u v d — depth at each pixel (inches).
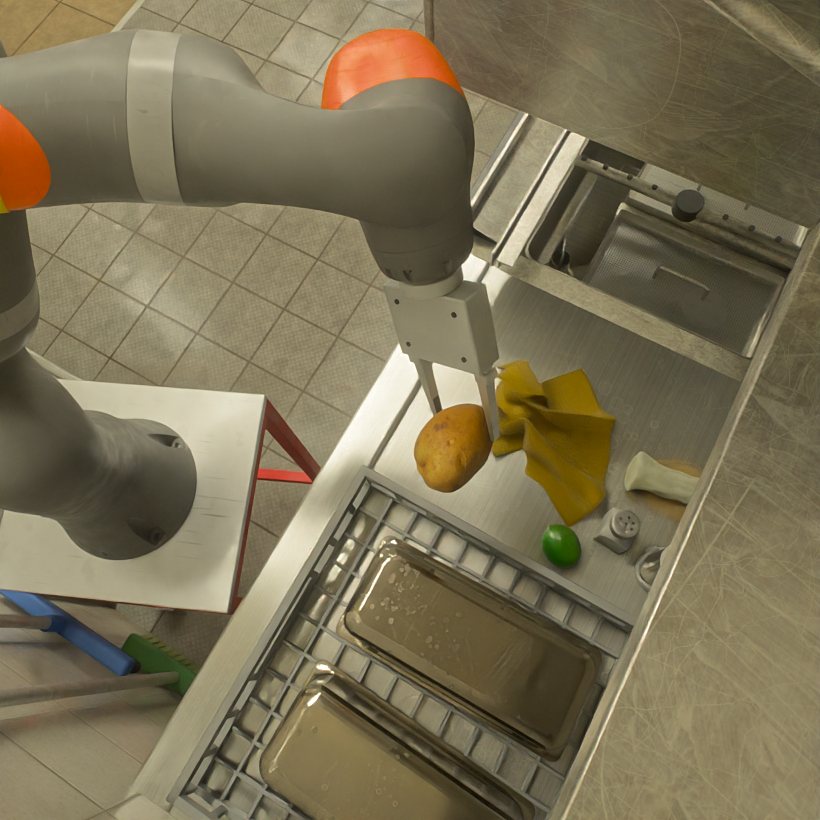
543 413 43.47
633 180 52.87
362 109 20.85
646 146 31.86
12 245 26.63
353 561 42.79
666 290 54.03
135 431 43.17
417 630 36.18
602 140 32.97
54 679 47.54
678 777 18.00
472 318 26.71
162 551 46.06
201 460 47.91
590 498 42.01
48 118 20.38
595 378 45.60
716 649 18.92
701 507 20.17
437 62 22.71
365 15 102.19
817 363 21.32
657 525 42.35
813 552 19.56
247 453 47.87
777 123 27.30
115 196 22.91
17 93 20.00
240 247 90.81
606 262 55.12
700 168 31.32
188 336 87.13
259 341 86.29
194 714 40.04
